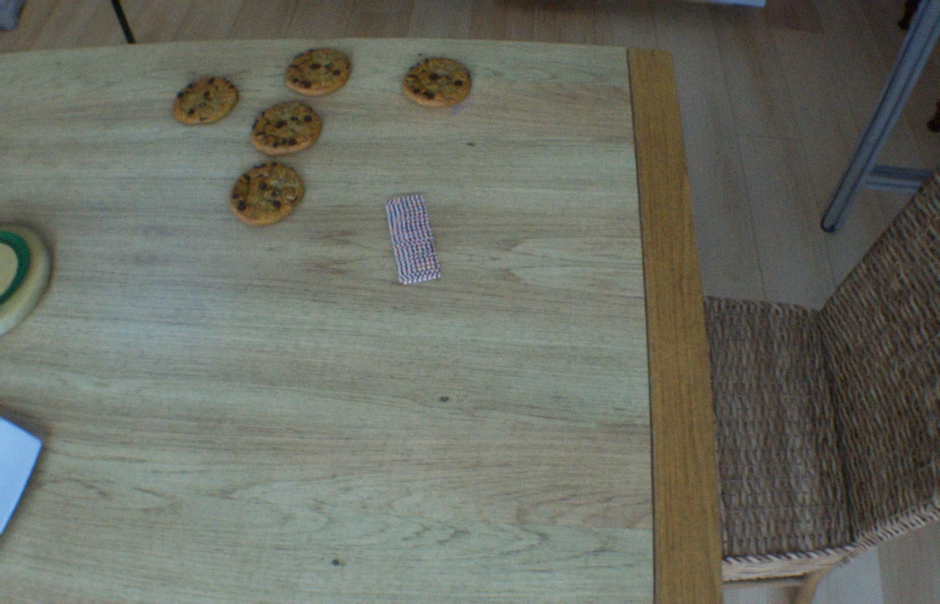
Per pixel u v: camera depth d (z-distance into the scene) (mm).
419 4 2387
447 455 798
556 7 2370
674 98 1079
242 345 871
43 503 766
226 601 715
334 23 2345
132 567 731
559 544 745
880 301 1035
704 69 2208
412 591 722
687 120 2090
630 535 748
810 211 1914
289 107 1062
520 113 1063
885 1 2439
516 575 730
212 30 2353
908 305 973
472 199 980
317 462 795
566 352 861
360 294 906
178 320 890
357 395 836
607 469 787
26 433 791
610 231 950
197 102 1076
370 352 864
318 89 1086
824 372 1155
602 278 913
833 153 2027
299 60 1117
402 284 912
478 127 1049
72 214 984
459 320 885
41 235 966
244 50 1155
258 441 808
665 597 713
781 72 2208
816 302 1765
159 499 771
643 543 744
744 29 2319
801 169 1993
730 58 2238
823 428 1107
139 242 955
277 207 963
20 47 2377
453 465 792
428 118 1060
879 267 1040
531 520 759
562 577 728
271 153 1024
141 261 938
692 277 912
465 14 2354
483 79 1102
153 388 842
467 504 769
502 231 952
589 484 778
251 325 885
